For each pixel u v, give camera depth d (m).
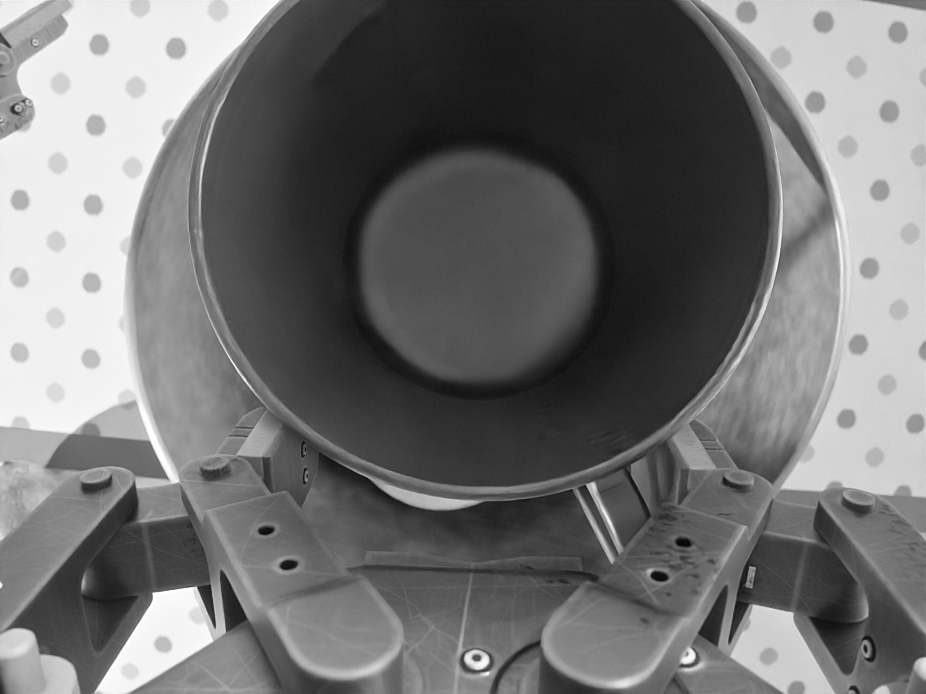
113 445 0.479
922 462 0.478
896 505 0.482
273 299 0.169
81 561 0.102
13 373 0.473
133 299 0.287
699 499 0.117
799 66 0.442
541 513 0.378
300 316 0.180
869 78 0.443
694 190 0.172
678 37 0.153
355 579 0.084
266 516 0.101
